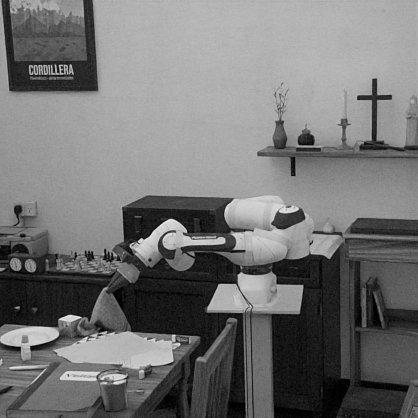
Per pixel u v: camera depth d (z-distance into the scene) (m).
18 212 4.649
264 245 2.974
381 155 3.862
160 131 4.378
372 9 3.956
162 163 4.407
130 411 2.421
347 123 4.007
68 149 4.555
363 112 4.052
